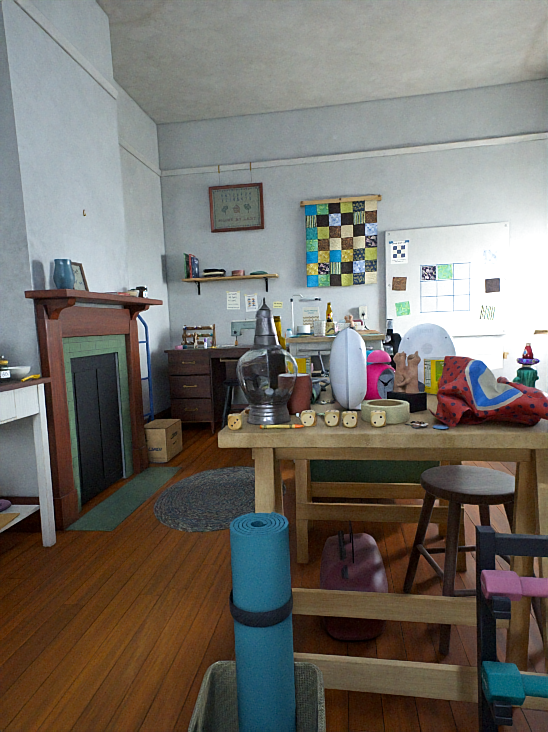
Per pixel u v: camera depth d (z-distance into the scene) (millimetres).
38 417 2078
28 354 2225
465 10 3087
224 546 2058
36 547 2134
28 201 2185
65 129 2495
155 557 1988
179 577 1822
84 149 2670
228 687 934
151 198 4375
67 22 2557
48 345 2222
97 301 2544
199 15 3013
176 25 3102
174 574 1846
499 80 4006
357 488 2100
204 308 4662
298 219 4439
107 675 1337
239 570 781
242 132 4436
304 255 4464
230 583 1765
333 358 1100
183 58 3472
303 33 3233
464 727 1128
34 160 2238
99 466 2745
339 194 4361
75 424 2525
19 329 2219
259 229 4503
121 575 1857
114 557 2005
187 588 1747
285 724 806
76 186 2577
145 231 4220
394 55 3547
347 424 970
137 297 2814
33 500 2285
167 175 4574
